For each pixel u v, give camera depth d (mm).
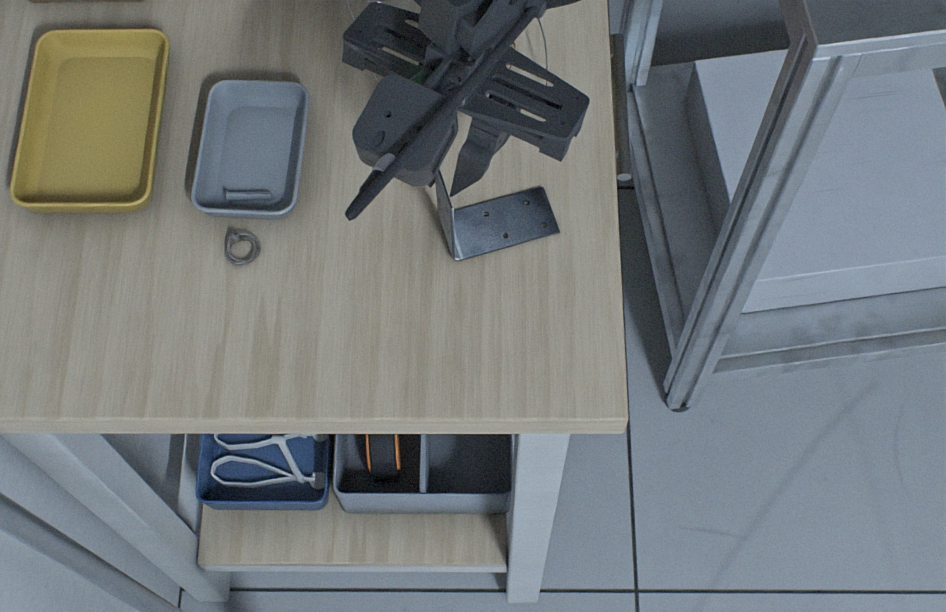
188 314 842
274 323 838
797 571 1603
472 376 819
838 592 1594
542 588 1601
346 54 749
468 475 1436
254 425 819
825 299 1586
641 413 1697
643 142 1715
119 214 876
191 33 939
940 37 926
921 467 1657
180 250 863
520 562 1349
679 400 1645
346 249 860
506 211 867
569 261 853
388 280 850
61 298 849
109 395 819
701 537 1624
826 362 1589
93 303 847
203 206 865
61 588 1165
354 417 809
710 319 1391
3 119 911
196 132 902
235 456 1451
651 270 1786
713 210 1637
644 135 1707
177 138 901
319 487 1426
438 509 1398
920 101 1602
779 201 1142
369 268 854
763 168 1092
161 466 1521
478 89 723
